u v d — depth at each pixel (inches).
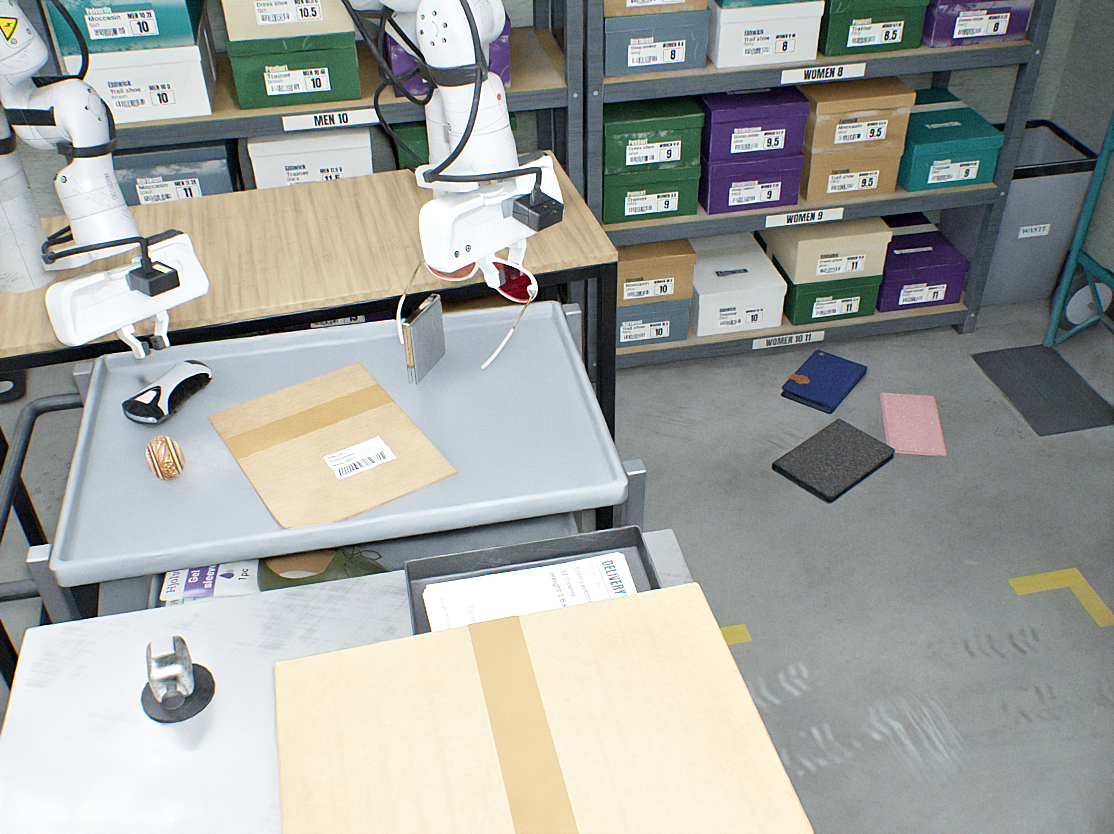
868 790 77.12
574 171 100.78
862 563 94.42
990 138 108.46
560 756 32.26
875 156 107.41
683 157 103.42
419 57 62.08
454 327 63.18
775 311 116.55
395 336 62.64
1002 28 101.98
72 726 40.52
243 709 40.99
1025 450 105.89
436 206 49.25
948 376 115.56
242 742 39.85
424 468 53.29
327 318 64.13
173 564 48.60
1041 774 77.90
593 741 32.65
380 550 68.70
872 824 75.05
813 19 97.78
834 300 116.81
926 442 106.64
